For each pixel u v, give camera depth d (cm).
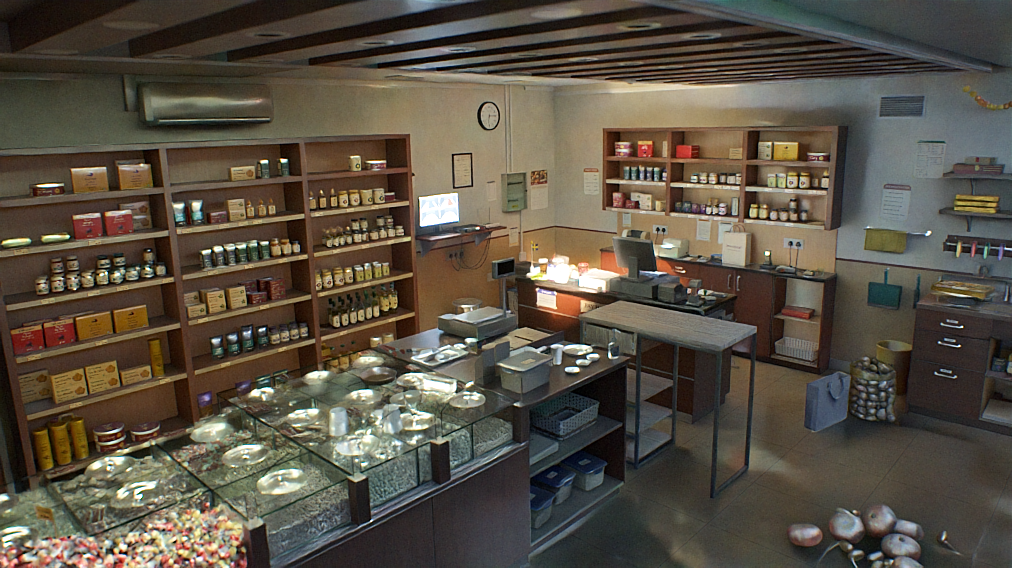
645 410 484.6
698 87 667.9
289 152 548.7
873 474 439.0
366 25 218.8
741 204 632.0
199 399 514.6
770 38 245.7
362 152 616.4
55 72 433.7
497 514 333.1
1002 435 486.6
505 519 338.1
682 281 686.3
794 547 366.5
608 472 427.4
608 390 416.3
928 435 490.2
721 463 458.8
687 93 679.7
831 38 247.9
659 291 527.6
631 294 550.5
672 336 416.6
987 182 518.6
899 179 560.9
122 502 257.7
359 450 270.7
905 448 472.1
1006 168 508.7
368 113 617.0
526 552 354.2
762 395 569.6
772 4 201.1
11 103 424.2
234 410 339.1
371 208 593.5
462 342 437.7
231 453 294.2
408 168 616.8
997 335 474.5
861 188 582.6
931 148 540.9
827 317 605.4
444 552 309.5
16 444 441.9
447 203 677.3
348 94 599.5
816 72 456.0
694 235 699.7
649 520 395.3
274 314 574.5
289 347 553.5
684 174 695.9
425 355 408.2
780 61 357.9
